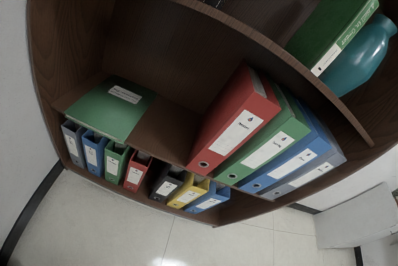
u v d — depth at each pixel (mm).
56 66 354
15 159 350
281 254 893
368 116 320
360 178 816
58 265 418
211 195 603
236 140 368
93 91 498
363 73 232
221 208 898
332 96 238
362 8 139
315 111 530
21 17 175
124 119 483
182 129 598
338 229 972
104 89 528
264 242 921
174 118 618
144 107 556
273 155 379
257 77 428
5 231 312
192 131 614
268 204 585
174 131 573
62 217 568
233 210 781
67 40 335
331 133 424
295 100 442
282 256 884
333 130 443
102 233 615
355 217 881
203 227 852
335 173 375
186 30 463
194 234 803
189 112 684
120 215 713
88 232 587
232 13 396
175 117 625
